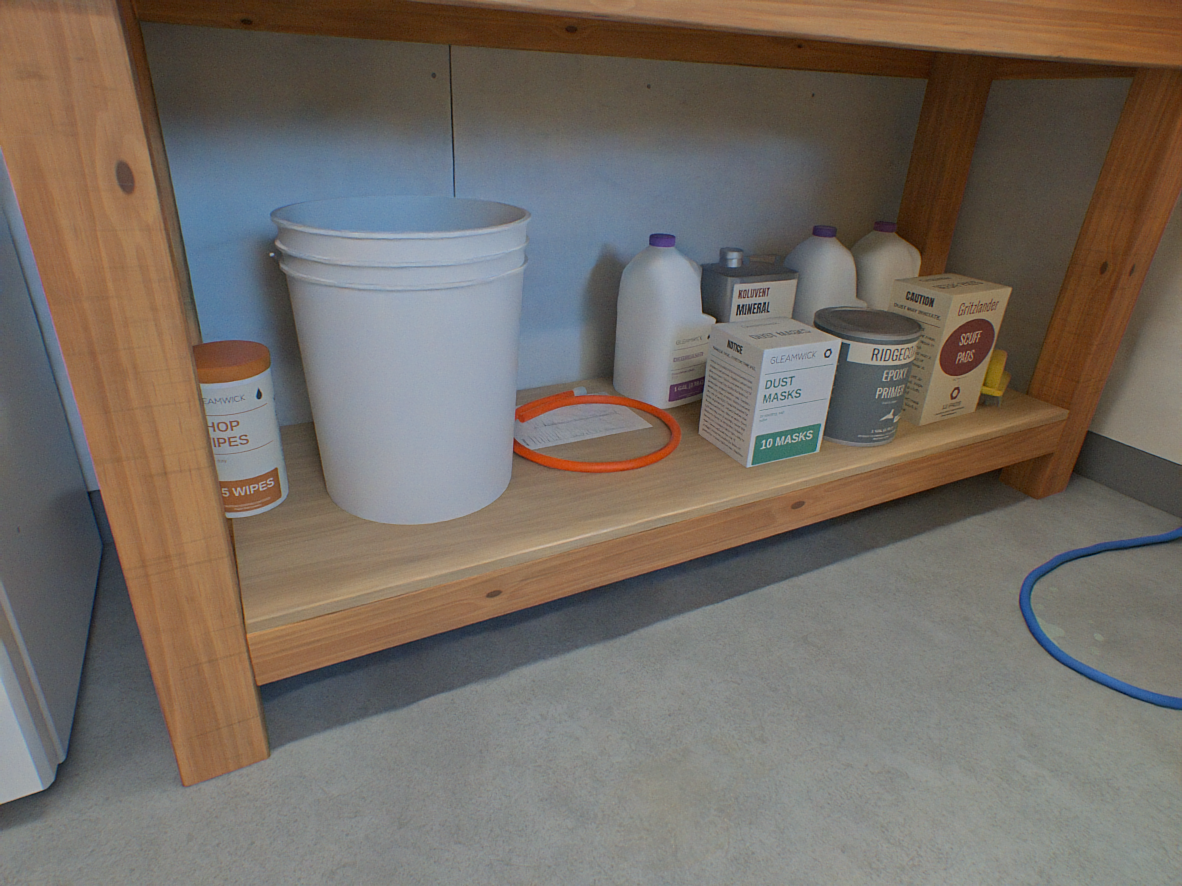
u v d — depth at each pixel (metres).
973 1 0.802
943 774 0.830
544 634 1.022
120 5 0.548
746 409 1.061
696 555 1.014
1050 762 0.852
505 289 0.844
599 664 0.972
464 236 0.766
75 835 0.728
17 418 0.818
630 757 0.835
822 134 1.526
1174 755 0.872
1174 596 1.161
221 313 1.124
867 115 1.562
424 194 1.195
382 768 0.809
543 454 1.068
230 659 0.741
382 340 0.790
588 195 1.333
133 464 0.623
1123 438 1.452
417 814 0.759
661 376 1.247
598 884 0.699
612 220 1.376
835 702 0.924
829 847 0.743
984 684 0.963
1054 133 1.476
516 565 0.870
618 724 0.879
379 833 0.738
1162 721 0.920
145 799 0.765
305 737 0.844
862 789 0.807
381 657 0.968
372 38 1.016
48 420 0.948
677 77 1.321
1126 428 1.444
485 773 0.808
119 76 0.516
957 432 1.234
